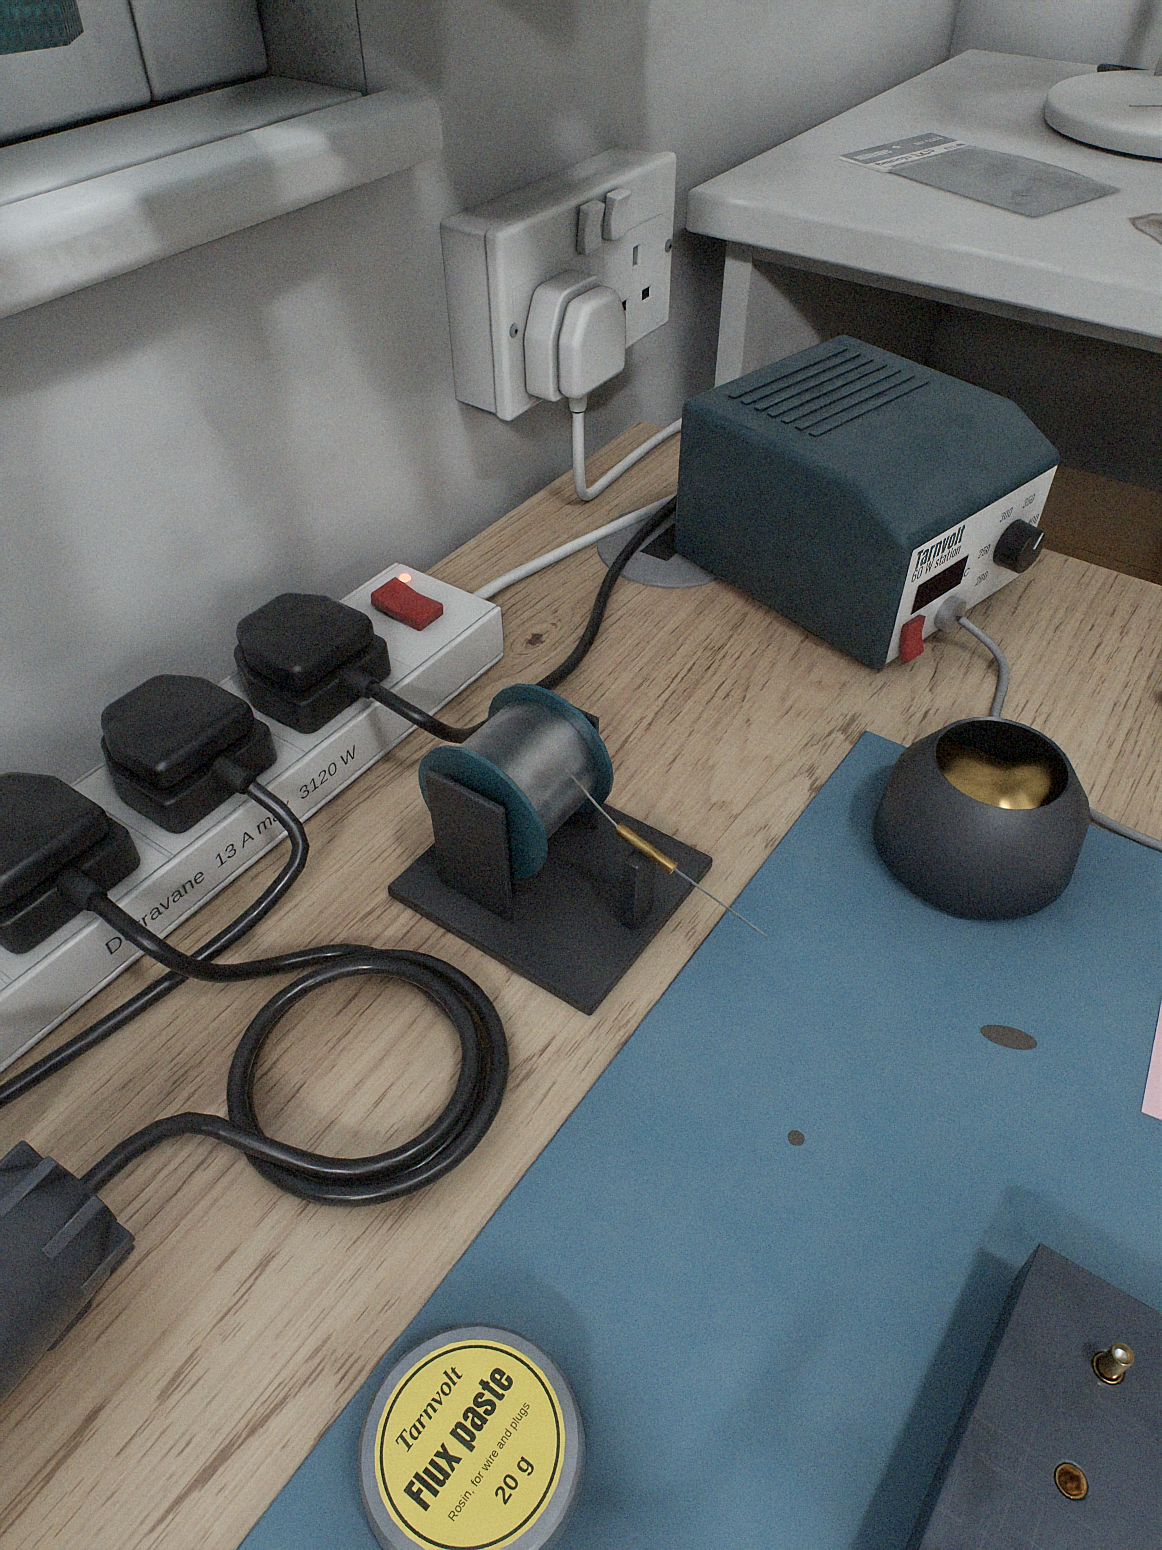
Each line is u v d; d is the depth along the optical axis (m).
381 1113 0.330
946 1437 0.265
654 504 0.572
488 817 0.341
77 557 0.393
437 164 0.459
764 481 0.469
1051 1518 0.233
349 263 0.441
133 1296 0.292
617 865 0.393
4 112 0.360
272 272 0.412
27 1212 0.255
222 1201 0.311
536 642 0.497
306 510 0.478
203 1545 0.252
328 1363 0.280
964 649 0.492
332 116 0.388
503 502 0.600
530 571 0.527
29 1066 0.342
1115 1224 0.302
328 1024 0.352
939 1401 0.271
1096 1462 0.240
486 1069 0.340
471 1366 0.259
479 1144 0.323
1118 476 0.934
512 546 0.554
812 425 0.467
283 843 0.409
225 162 0.351
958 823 0.360
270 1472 0.263
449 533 0.571
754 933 0.374
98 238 0.322
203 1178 0.315
